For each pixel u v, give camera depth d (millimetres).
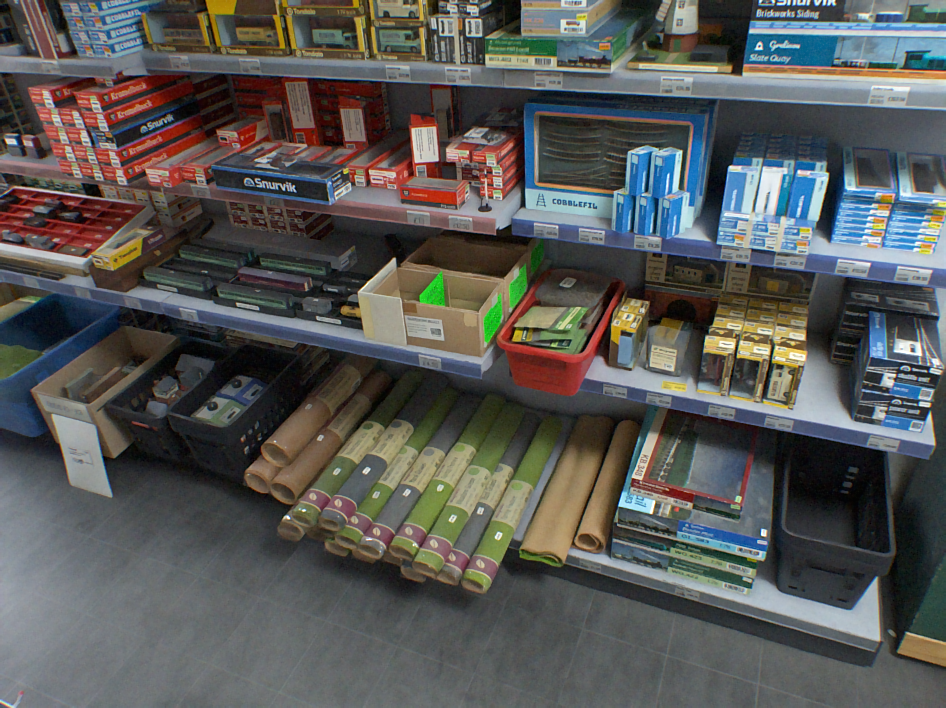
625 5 1706
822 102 1322
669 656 1874
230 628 2016
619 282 1959
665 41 1482
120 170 1933
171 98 2042
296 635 1986
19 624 2065
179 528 2336
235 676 1894
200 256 2217
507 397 2537
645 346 1952
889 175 1493
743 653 1869
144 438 2375
